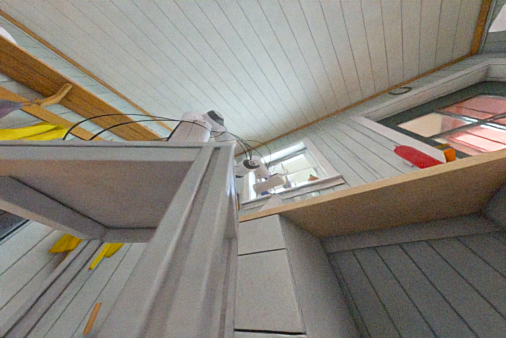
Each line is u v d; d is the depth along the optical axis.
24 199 0.257
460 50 1.303
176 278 0.082
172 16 1.116
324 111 1.706
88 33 1.178
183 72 1.394
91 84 1.342
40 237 0.689
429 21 1.162
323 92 1.548
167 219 0.106
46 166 0.178
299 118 1.767
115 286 0.785
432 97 1.305
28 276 0.614
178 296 0.071
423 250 0.606
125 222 0.391
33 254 0.651
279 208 0.570
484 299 0.468
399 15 1.134
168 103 1.605
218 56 1.307
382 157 1.008
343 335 0.431
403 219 0.630
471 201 0.520
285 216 0.586
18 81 0.940
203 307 0.069
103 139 1.137
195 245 0.091
